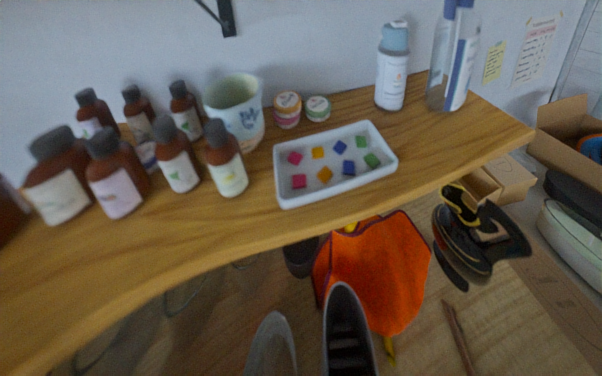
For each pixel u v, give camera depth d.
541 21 0.453
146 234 0.141
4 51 0.218
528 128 0.203
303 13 0.296
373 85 0.349
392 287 0.241
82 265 0.131
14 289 0.131
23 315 0.121
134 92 0.221
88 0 0.228
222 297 0.252
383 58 0.269
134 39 0.253
